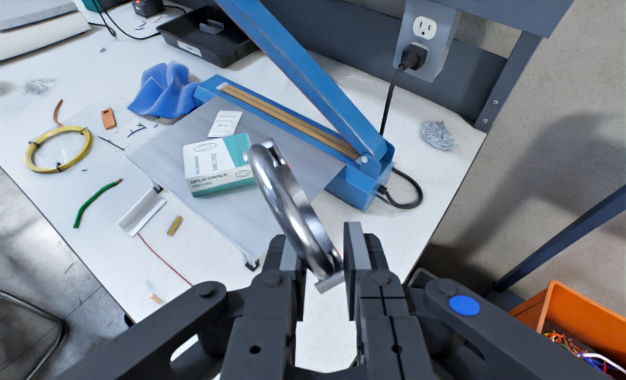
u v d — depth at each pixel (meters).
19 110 0.683
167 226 0.507
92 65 0.803
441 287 0.083
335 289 0.453
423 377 0.054
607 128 0.573
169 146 0.510
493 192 0.848
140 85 0.743
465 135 0.657
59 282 1.354
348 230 0.121
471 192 0.899
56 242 1.476
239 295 0.093
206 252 0.482
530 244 0.877
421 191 0.554
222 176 0.434
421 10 0.394
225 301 0.086
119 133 0.638
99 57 0.828
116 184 0.556
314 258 0.102
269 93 0.722
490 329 0.070
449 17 0.379
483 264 1.065
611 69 0.515
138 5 0.949
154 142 0.515
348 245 0.111
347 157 0.504
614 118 0.556
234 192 0.456
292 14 0.793
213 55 0.761
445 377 0.082
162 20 0.968
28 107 0.690
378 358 0.059
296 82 0.449
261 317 0.071
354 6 0.675
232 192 0.456
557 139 0.644
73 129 0.633
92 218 0.511
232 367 0.057
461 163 0.607
